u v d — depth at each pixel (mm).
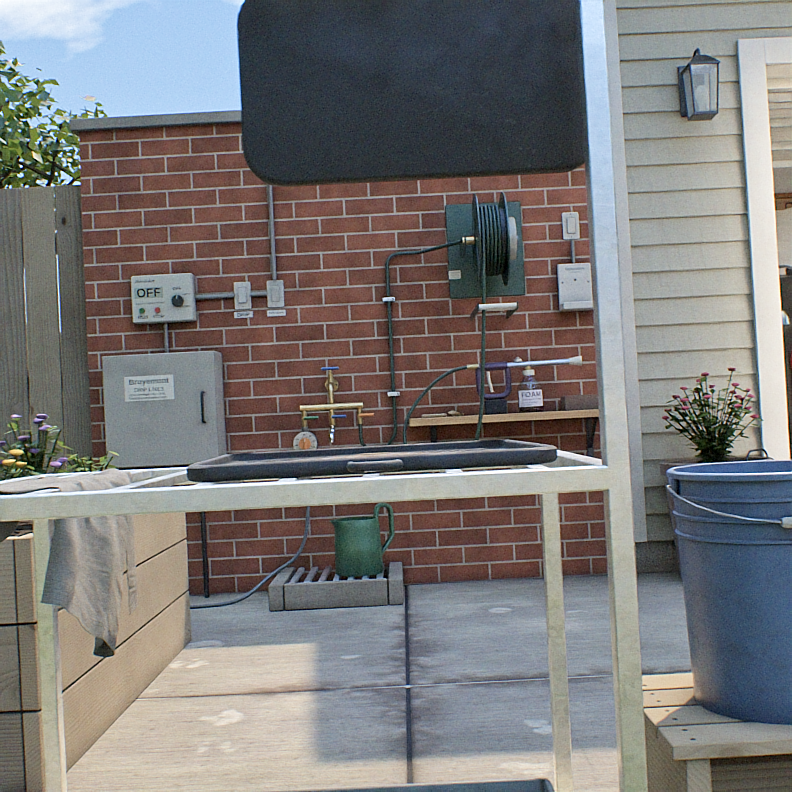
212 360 4103
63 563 1302
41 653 1811
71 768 2136
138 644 2714
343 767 2062
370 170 1294
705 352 4282
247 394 4286
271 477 1308
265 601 4040
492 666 2822
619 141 4282
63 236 4386
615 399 1219
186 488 1219
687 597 1571
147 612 2825
